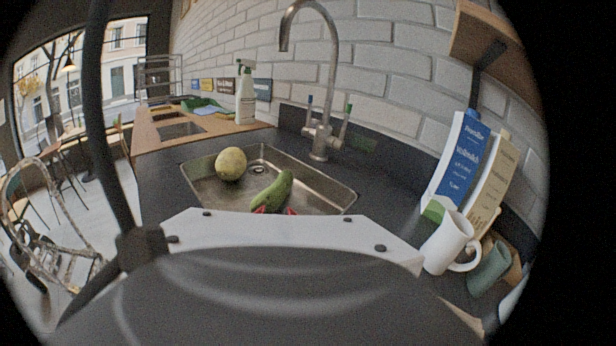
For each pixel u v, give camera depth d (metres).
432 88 0.241
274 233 0.082
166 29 1.857
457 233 0.110
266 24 0.564
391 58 0.295
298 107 0.573
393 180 0.366
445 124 0.240
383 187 0.335
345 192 0.332
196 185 0.387
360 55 0.356
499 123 0.107
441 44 0.175
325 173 0.375
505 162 0.080
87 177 1.633
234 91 0.887
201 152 0.428
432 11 0.146
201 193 0.363
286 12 0.202
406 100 0.305
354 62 0.378
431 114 0.264
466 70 0.148
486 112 0.135
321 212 0.335
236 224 0.092
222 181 0.410
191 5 1.111
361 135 0.423
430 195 0.237
